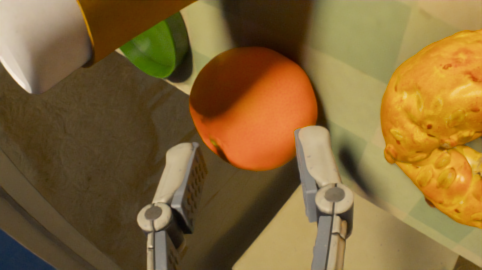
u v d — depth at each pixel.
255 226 1.098
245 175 0.797
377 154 0.173
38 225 0.350
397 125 0.113
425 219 0.178
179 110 0.475
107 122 0.372
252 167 0.159
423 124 0.104
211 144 0.167
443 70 0.090
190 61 0.232
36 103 0.279
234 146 0.151
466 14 0.095
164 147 0.487
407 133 0.111
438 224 0.172
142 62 0.262
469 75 0.084
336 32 0.141
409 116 0.107
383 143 0.165
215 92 0.148
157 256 0.095
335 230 0.092
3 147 0.263
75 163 0.356
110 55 0.331
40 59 0.062
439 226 0.172
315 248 0.088
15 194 0.304
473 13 0.093
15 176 0.296
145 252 0.584
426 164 0.123
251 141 0.147
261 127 0.144
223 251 0.958
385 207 0.197
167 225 0.107
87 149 0.363
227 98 0.145
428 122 0.100
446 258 0.799
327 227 0.093
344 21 0.135
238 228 0.959
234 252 1.058
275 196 1.110
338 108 0.171
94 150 0.373
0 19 0.051
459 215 0.121
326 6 0.135
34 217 0.340
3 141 0.261
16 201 0.309
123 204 0.466
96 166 0.387
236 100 0.144
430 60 0.095
